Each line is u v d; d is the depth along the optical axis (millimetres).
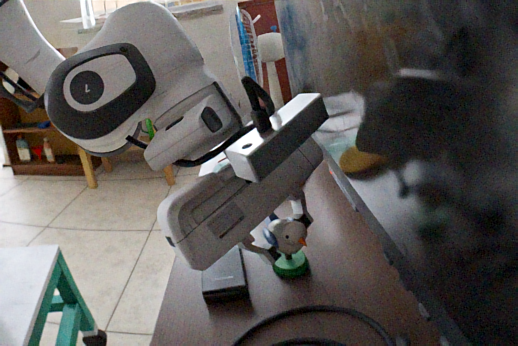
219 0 2079
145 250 951
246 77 212
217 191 262
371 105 223
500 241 78
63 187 1550
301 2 428
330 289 212
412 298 171
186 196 238
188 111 276
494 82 91
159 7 344
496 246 80
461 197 109
